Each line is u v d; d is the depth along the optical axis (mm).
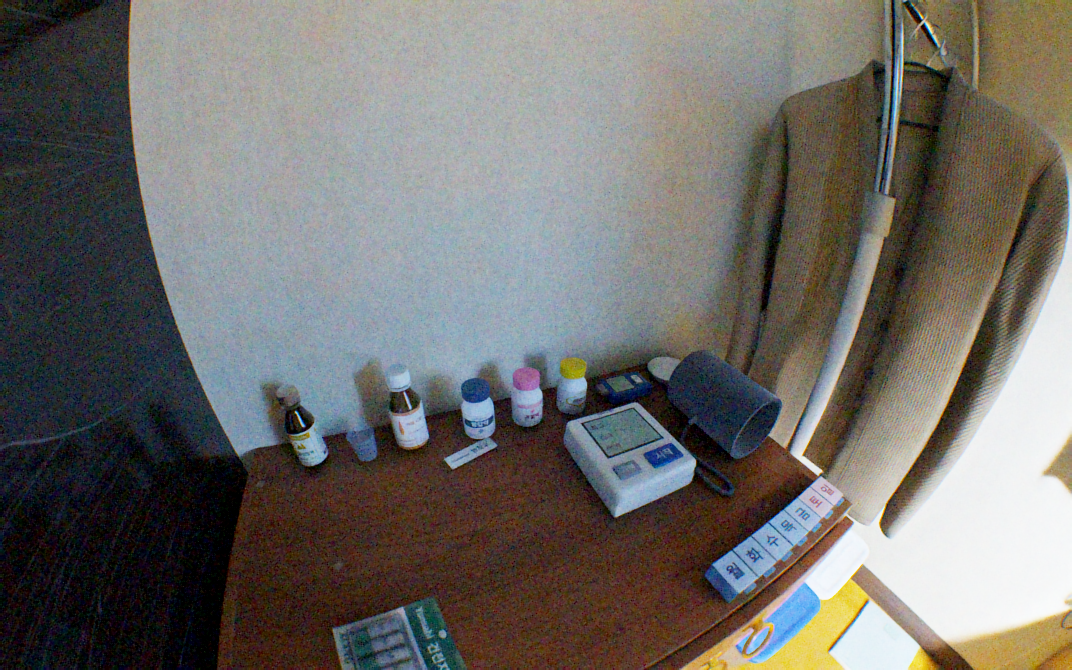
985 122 210
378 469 455
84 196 172
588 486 444
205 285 351
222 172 312
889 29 240
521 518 400
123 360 232
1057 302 373
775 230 576
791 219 514
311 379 463
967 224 268
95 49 135
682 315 701
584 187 510
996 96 399
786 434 602
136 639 128
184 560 243
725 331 783
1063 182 142
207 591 258
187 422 334
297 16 273
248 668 193
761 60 524
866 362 464
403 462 470
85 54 124
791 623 723
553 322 586
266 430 460
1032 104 314
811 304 522
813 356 536
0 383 79
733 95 535
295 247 388
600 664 248
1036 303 198
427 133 398
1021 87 324
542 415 571
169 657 152
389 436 515
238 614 239
